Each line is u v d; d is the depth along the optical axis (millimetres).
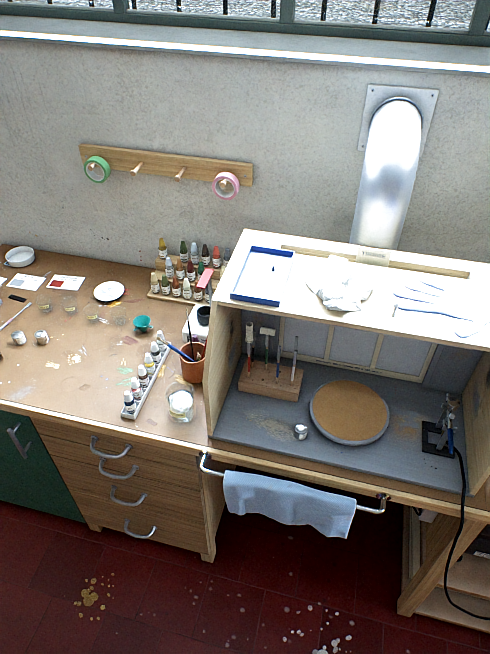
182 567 1716
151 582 1680
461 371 1168
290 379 1212
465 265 1035
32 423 1287
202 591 1660
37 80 1265
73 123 1325
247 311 1211
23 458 1461
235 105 1180
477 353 1117
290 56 1063
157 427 1168
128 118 1274
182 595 1651
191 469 1230
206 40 1152
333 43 1133
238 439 1130
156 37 1171
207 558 1704
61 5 1294
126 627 1583
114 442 1235
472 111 1058
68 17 1302
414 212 1252
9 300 1500
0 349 1352
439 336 883
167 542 1638
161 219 1473
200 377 1249
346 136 1163
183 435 1152
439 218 1246
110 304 1486
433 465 1082
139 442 1201
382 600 1639
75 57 1198
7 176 1510
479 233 1246
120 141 1326
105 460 1314
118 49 1159
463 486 1035
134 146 1326
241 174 1280
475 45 1116
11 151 1441
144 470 1303
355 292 945
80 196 1491
